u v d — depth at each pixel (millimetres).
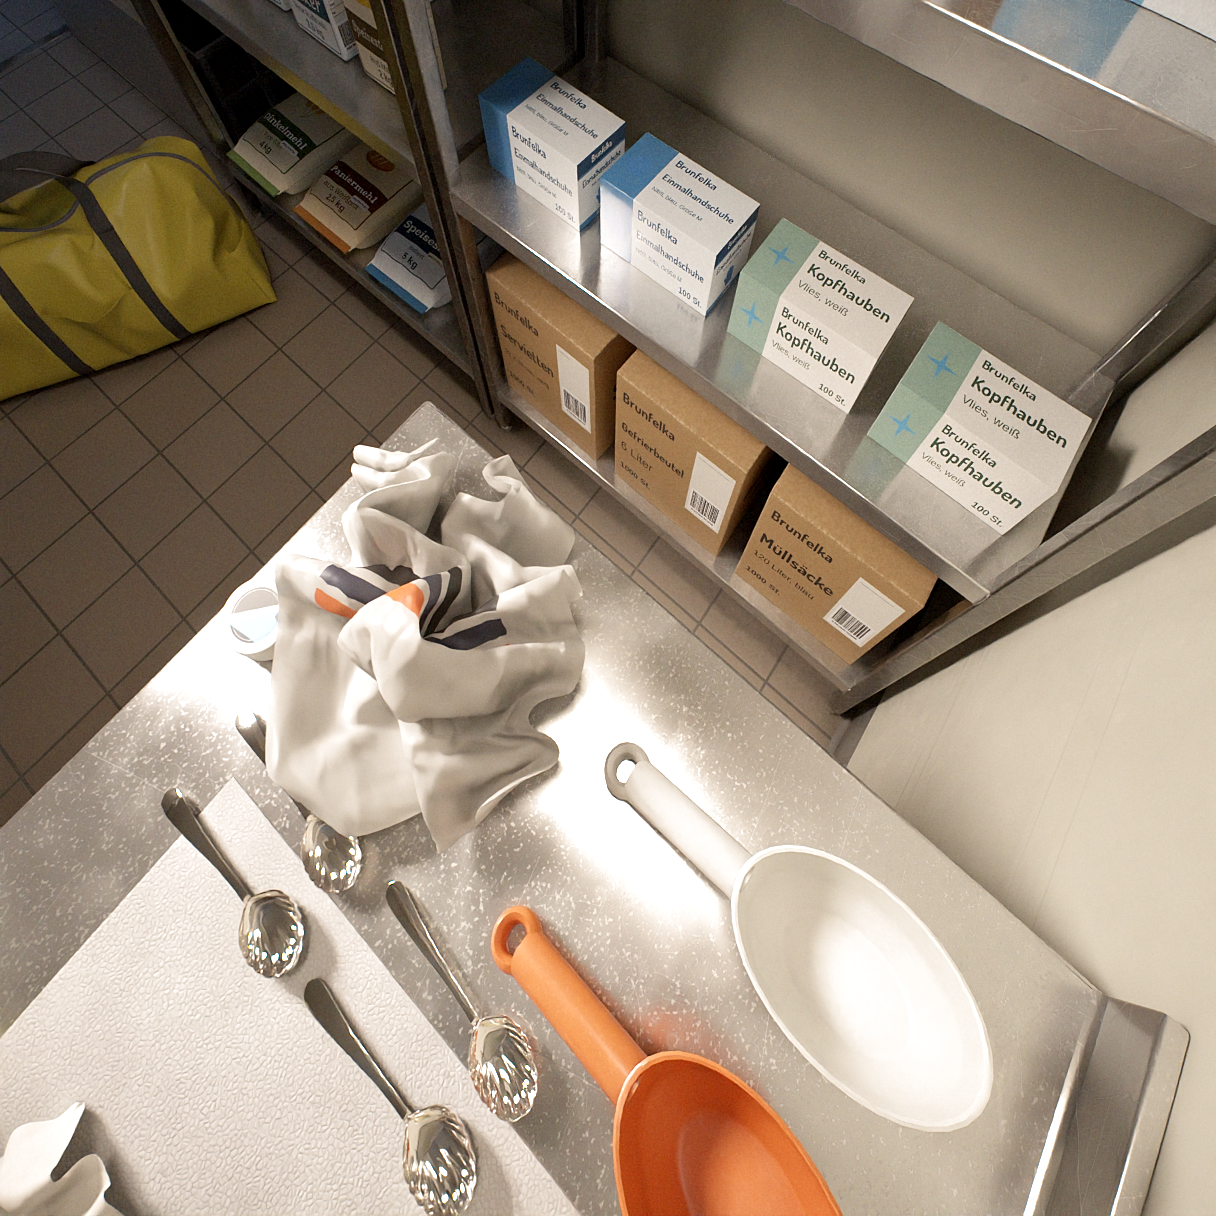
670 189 834
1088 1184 291
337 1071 318
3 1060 317
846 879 323
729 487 1037
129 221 1385
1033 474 680
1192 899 343
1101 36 399
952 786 680
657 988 336
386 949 340
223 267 1523
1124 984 350
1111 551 582
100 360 1528
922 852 365
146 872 352
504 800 371
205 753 376
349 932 341
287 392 1571
